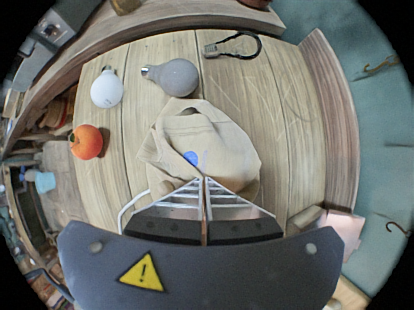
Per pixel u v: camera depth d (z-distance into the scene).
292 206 0.215
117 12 0.131
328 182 0.211
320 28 0.104
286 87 0.200
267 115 0.200
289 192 0.214
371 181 0.099
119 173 0.186
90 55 0.188
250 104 0.196
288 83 0.199
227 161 0.131
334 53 0.113
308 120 0.207
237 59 0.190
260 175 0.205
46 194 0.892
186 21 0.196
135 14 0.158
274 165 0.206
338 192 0.178
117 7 0.103
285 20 0.186
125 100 0.179
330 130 0.193
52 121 0.540
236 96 0.194
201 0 0.169
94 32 0.147
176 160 0.120
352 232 0.108
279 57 0.195
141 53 0.174
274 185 0.208
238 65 0.191
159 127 0.119
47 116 0.441
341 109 0.150
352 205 0.134
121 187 0.188
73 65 0.179
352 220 0.115
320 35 0.111
